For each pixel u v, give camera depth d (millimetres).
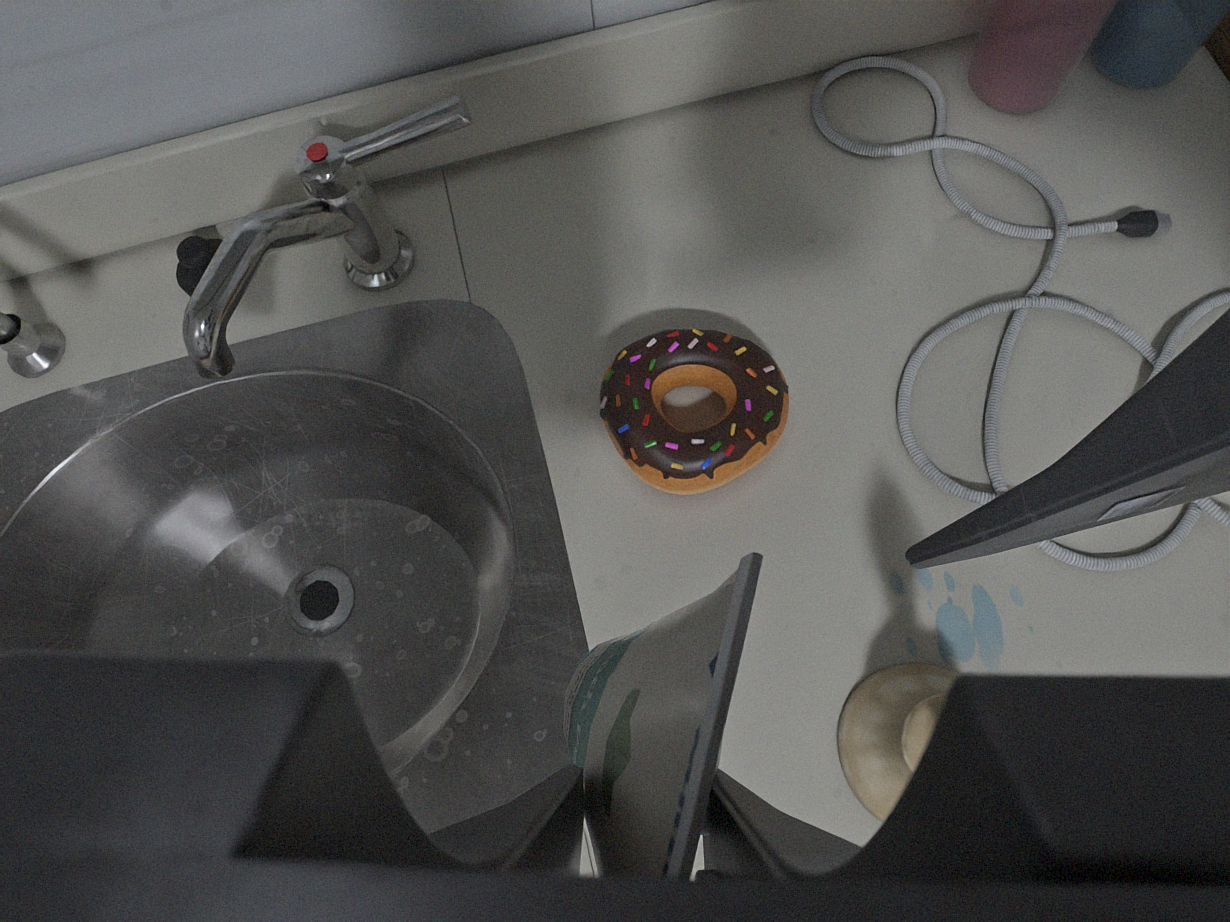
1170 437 106
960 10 539
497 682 439
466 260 532
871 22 531
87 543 550
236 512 612
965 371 480
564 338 507
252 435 574
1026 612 431
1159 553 430
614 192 541
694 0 501
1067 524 139
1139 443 110
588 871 406
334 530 617
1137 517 443
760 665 433
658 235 528
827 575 446
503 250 533
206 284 395
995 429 460
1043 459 458
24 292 552
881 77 557
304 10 446
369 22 462
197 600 606
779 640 436
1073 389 471
